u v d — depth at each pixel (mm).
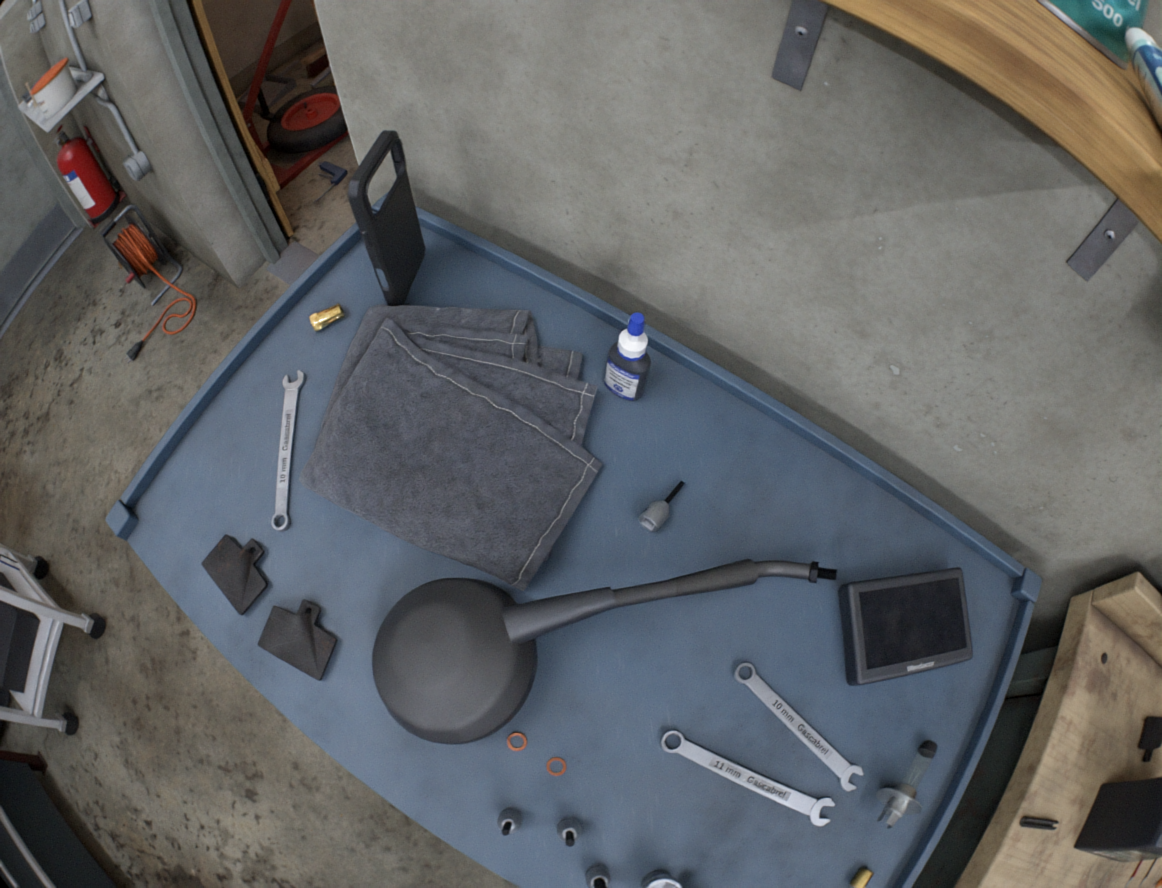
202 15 867
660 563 466
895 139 283
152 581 1212
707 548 472
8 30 595
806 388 526
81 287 1586
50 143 1248
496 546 434
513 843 372
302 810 1034
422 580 452
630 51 338
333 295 557
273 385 514
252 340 519
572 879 361
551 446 477
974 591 461
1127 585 364
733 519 483
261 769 1062
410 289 561
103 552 1225
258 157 1336
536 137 458
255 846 977
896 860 361
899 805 358
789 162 346
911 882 338
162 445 467
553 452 475
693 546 472
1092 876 281
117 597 1182
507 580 439
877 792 381
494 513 443
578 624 444
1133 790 273
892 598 434
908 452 502
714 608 453
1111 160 79
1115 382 286
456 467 455
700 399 525
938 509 475
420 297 558
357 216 423
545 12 340
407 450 458
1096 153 82
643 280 541
